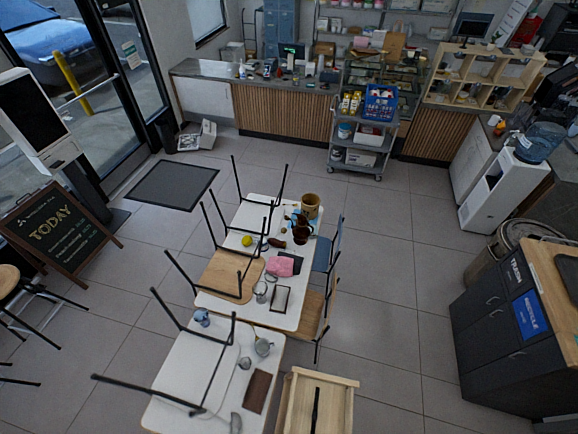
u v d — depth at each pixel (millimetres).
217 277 1853
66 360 2174
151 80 5819
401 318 2435
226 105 4067
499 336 1763
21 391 2031
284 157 4030
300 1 5209
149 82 5750
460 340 2199
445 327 2386
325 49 5349
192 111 4305
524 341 1553
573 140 2782
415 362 2196
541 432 1855
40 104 2178
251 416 1352
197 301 1749
